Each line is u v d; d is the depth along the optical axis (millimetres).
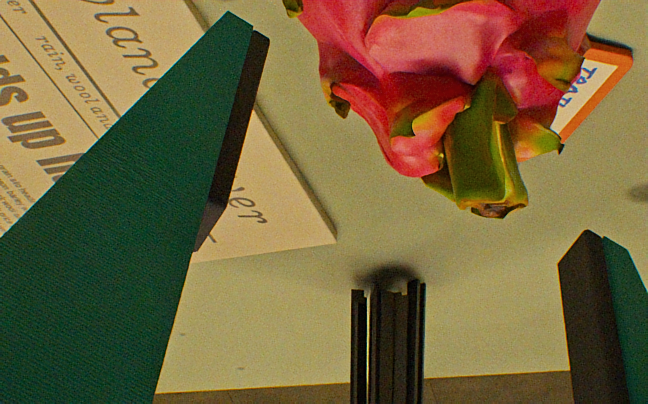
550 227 484
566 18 271
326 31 278
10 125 441
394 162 286
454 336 547
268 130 440
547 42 268
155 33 403
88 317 90
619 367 128
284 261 508
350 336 508
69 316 89
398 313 503
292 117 439
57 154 452
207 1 398
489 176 272
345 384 2309
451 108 271
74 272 93
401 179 464
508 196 268
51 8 396
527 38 266
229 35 136
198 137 116
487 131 272
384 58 269
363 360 500
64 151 451
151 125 114
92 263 95
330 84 280
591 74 411
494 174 271
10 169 460
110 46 408
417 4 252
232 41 135
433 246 496
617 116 433
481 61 267
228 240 490
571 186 464
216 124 120
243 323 545
